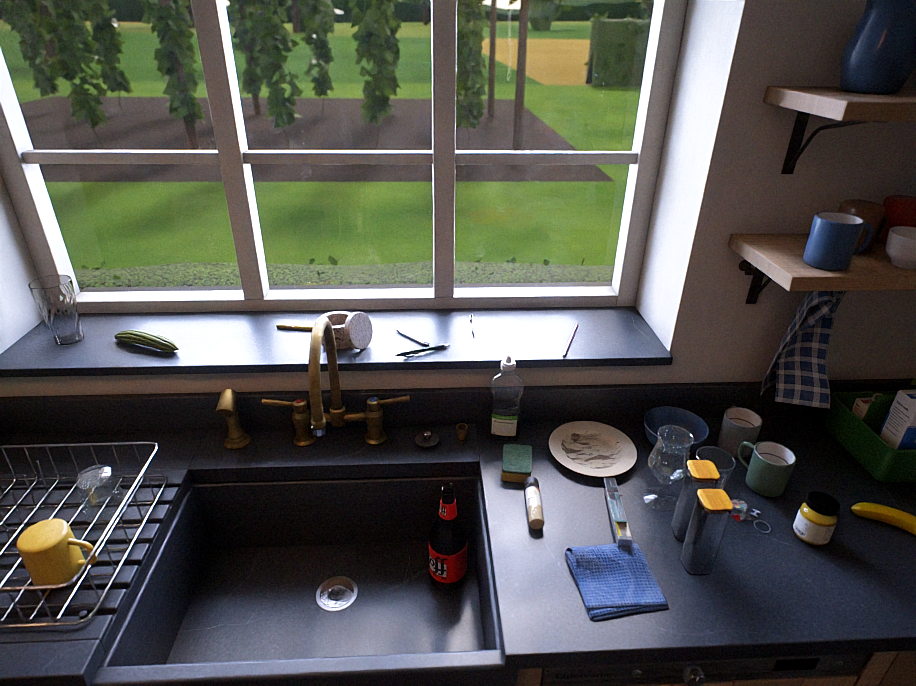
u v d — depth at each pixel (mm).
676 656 966
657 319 1499
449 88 1356
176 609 1228
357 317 1393
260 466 1328
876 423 1352
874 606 1028
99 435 1419
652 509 1226
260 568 1382
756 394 1482
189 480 1325
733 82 1139
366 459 1354
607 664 966
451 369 1419
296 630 1244
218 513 1376
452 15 1285
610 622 994
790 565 1103
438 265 1565
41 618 987
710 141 1208
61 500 1228
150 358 1368
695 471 1084
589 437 1428
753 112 1169
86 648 941
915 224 1198
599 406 1473
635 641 964
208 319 1548
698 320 1392
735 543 1149
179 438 1413
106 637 976
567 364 1396
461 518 1427
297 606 1294
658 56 1348
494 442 1415
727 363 1456
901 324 1429
